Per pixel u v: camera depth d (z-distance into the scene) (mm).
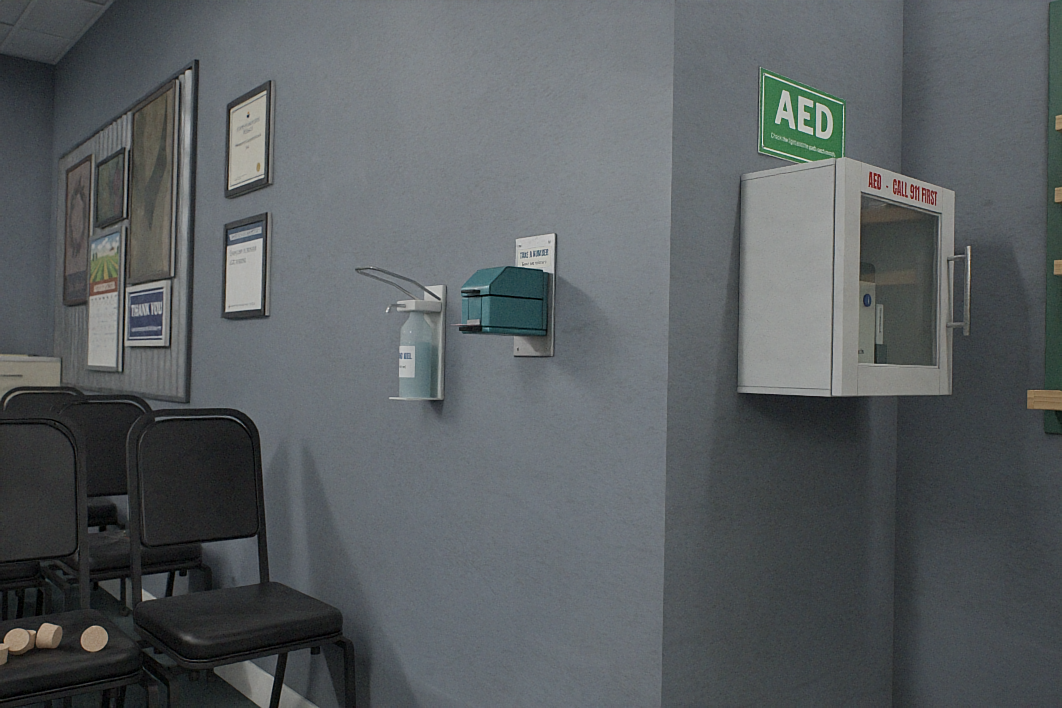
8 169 4980
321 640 2104
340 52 2434
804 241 1524
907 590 1975
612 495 1598
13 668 1701
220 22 3132
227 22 3081
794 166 1542
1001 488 1827
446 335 2011
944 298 1698
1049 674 1749
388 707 2165
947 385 1708
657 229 1529
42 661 1740
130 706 2694
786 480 1728
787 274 1548
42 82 5087
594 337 1643
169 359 3444
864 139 1907
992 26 1861
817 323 1501
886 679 1980
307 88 2586
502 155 1868
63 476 2168
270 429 2727
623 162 1596
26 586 2658
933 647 1927
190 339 3275
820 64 1797
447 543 1989
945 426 1919
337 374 2404
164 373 3454
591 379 1646
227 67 3070
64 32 4627
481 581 1890
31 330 5060
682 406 1529
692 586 1549
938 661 1918
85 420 3116
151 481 2298
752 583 1660
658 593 1509
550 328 1729
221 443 2439
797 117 1740
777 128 1698
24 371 4663
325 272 2471
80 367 4490
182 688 2852
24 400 3858
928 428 1948
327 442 2439
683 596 1534
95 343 4187
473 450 1922
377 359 2243
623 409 1582
